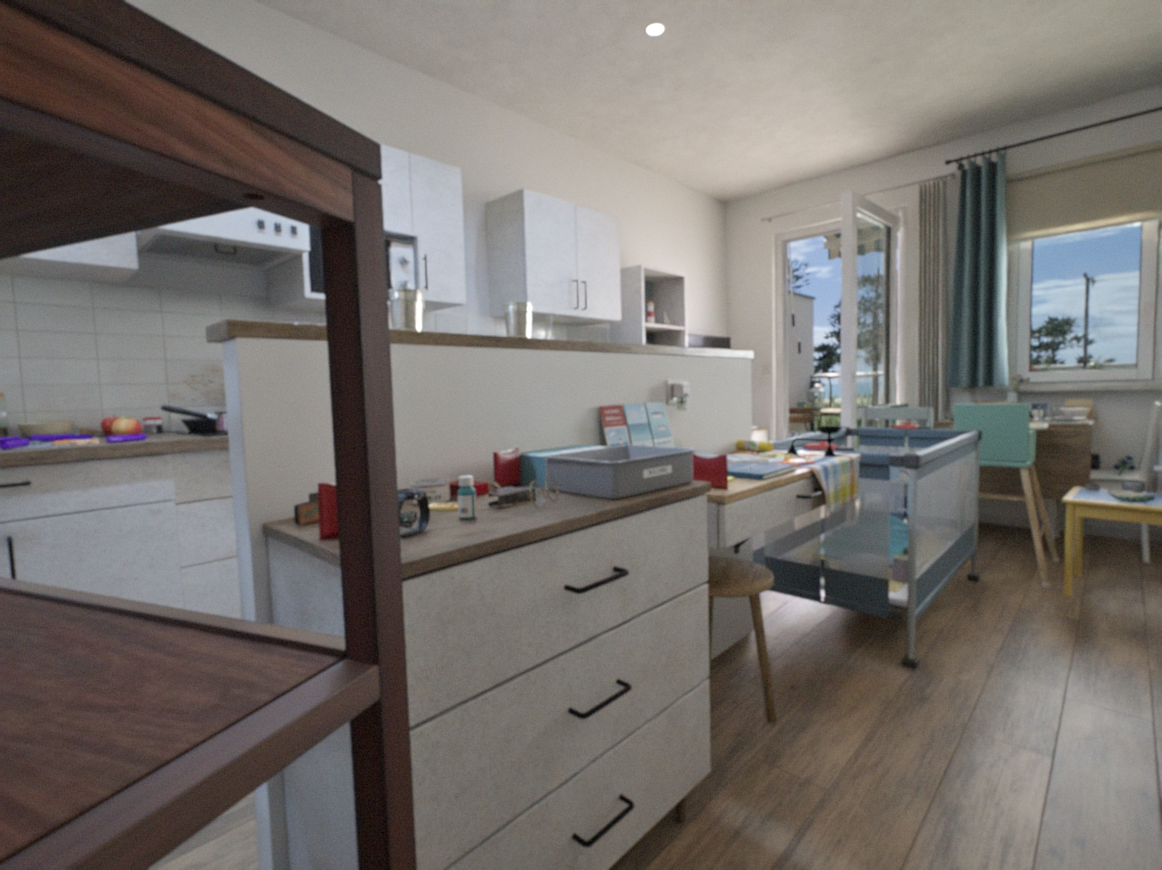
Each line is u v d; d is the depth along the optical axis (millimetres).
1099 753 1537
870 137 3915
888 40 2806
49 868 244
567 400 1540
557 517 969
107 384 2079
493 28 2624
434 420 1244
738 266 5179
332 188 380
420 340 1212
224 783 309
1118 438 3529
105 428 1947
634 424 1707
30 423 1832
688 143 3925
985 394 3978
